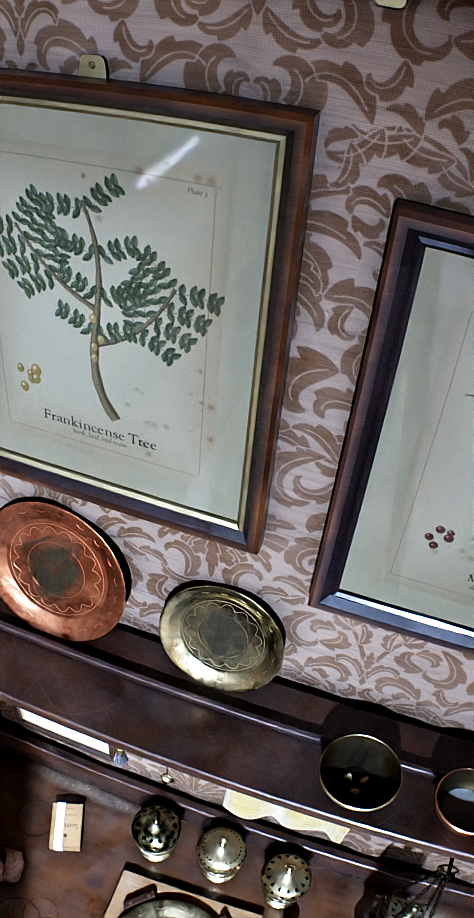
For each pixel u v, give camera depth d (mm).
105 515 966
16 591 1063
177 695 999
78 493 913
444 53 529
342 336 705
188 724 973
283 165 603
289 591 937
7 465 935
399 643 927
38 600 1059
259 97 590
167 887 1276
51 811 1390
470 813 872
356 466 750
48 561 1025
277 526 877
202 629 998
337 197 628
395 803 899
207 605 980
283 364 710
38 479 924
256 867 1334
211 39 581
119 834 1367
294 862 1247
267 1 541
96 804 1411
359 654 959
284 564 911
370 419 715
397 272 615
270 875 1229
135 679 1011
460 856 850
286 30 552
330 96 578
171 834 1279
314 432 781
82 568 1010
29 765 1462
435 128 565
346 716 996
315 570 899
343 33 545
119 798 1426
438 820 881
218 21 570
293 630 980
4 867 1268
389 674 969
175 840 1281
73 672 1020
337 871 1322
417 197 604
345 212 633
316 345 720
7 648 1040
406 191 604
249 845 1368
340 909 1275
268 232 643
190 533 884
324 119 591
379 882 1300
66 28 606
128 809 1409
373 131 584
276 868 1237
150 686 1009
